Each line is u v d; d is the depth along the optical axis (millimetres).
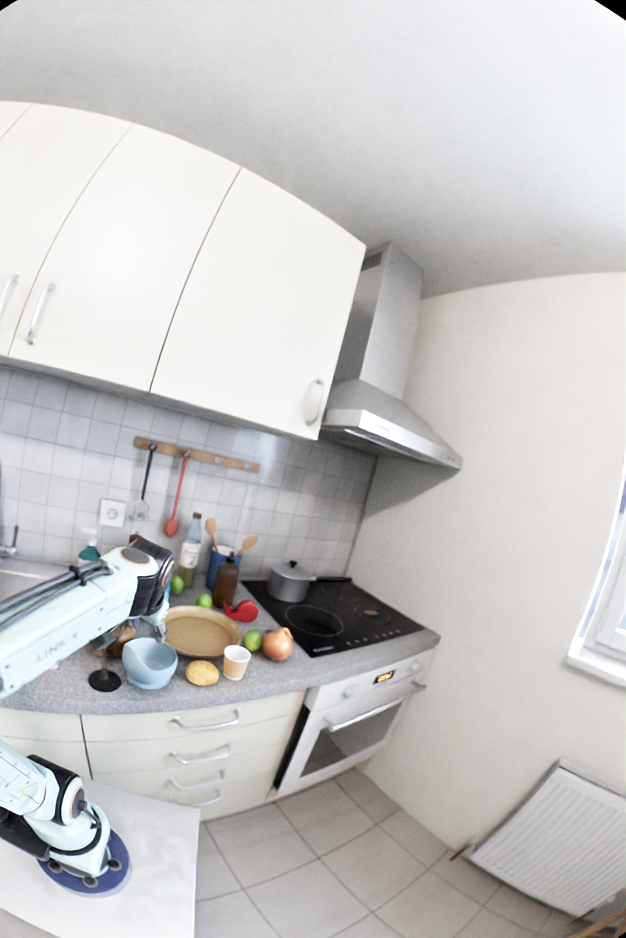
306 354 892
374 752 1088
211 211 646
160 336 664
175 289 656
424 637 1089
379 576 1446
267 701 723
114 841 245
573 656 679
